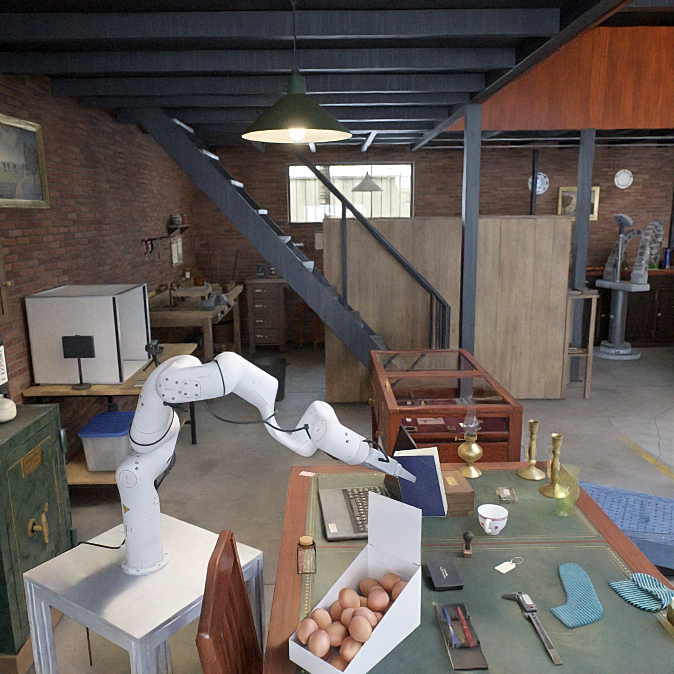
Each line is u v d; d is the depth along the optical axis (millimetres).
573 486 2079
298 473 2213
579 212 5806
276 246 4494
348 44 3106
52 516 2571
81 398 4171
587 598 1469
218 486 3875
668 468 4050
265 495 3743
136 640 1362
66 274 3970
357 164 7726
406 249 5224
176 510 3568
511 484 2101
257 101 4215
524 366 5452
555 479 2013
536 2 2511
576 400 5516
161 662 2010
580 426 4855
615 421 4956
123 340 3971
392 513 1394
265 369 5497
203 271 7904
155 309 5485
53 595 1538
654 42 5506
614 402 5444
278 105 2009
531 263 5266
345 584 1411
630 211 7831
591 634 1355
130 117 4936
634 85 5578
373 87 3799
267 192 7712
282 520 3436
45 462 2517
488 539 1752
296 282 4550
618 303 7029
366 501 1954
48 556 2529
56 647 2447
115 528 1837
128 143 5249
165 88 3780
